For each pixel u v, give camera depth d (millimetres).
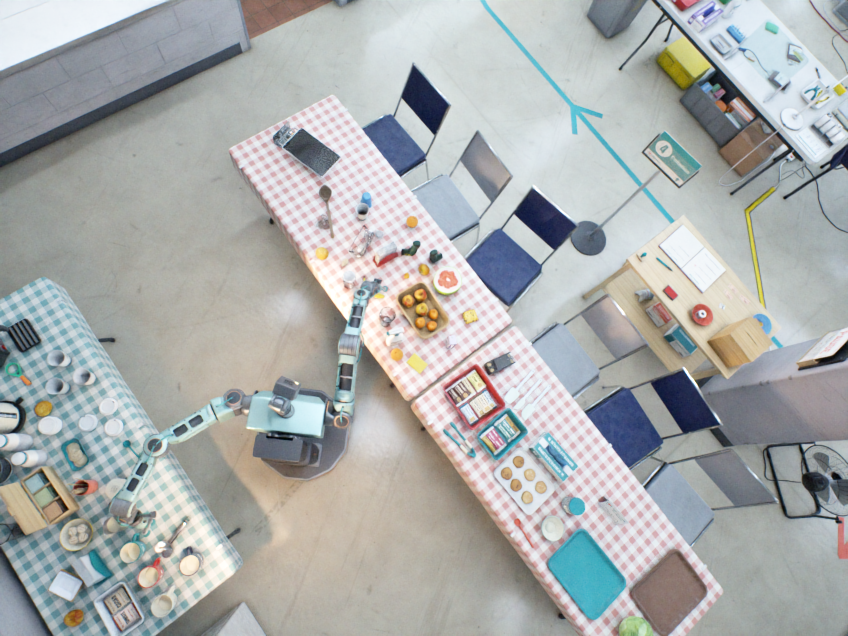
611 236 4060
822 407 2808
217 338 3409
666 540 2749
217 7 3549
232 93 3903
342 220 2959
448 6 4428
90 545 2358
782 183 4455
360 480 3307
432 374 2799
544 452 2701
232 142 3796
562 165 4169
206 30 3645
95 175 3579
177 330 3385
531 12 4547
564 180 4134
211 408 2229
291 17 4162
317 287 3601
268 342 3451
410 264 2949
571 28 4566
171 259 3503
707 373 3223
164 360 3324
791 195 4354
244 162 2965
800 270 4241
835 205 4477
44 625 2335
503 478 2700
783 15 5008
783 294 4155
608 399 3234
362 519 3247
